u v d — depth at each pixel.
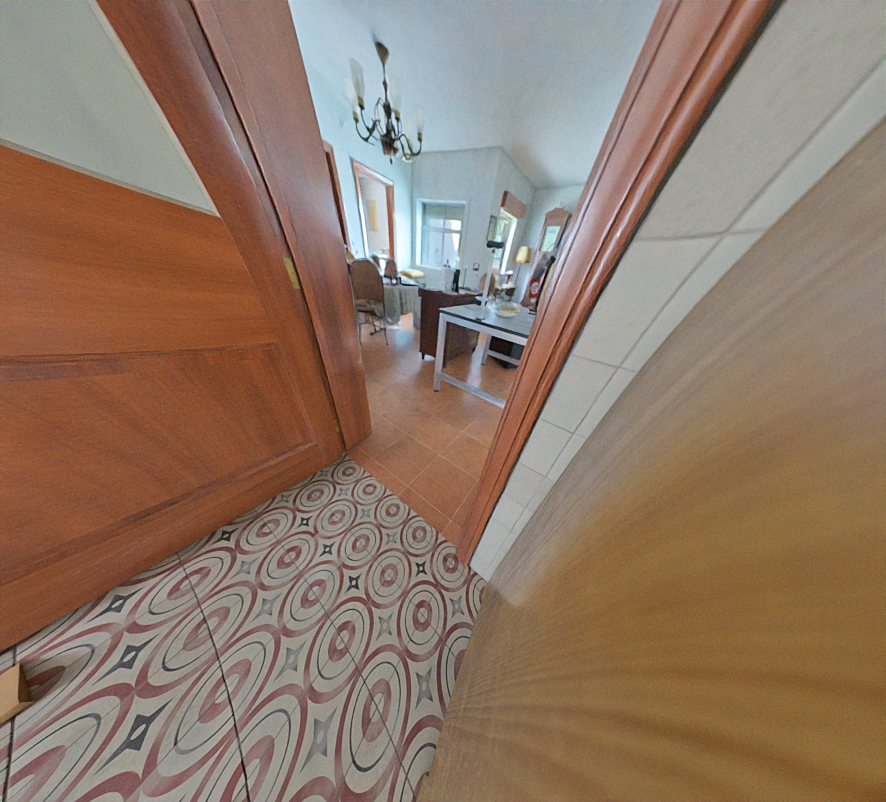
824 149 0.232
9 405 0.603
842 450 0.090
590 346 0.356
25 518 0.694
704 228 0.264
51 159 0.535
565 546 0.254
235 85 0.645
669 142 0.247
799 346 0.126
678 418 0.172
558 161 3.887
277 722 0.691
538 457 0.510
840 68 0.223
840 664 0.073
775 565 0.088
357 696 0.717
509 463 0.547
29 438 0.635
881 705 0.068
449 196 4.278
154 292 0.631
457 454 1.537
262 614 0.825
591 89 2.586
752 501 0.101
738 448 0.118
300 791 0.639
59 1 0.521
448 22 2.189
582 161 3.850
